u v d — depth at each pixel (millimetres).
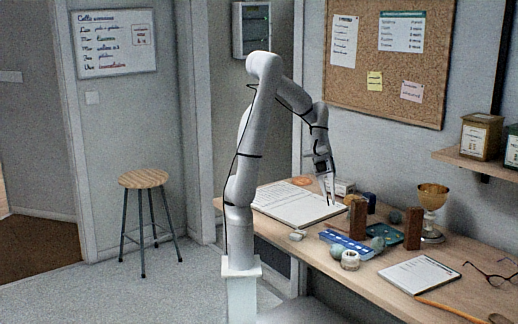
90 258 3394
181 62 3367
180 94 3469
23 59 3701
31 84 3747
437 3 1743
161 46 3319
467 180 1799
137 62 3240
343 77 2173
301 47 2356
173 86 3444
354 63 2105
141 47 3230
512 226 1695
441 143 1857
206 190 3529
